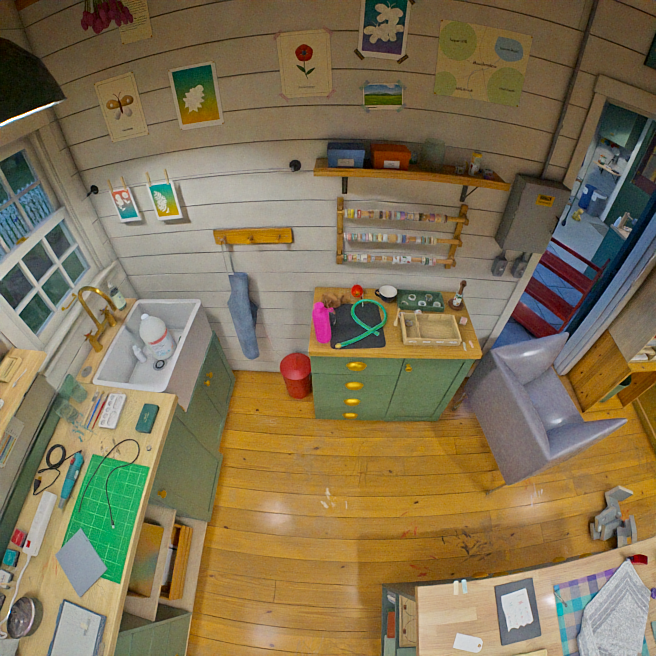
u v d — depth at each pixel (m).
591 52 0.676
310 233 1.452
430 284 1.641
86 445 1.058
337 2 0.712
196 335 1.581
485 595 0.713
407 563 1.454
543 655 0.546
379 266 1.576
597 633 0.537
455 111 0.965
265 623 1.245
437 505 1.673
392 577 1.406
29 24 0.642
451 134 1.038
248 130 1.082
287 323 1.950
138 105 0.969
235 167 1.206
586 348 1.951
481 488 1.715
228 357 2.276
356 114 1.021
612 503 1.433
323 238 1.469
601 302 1.749
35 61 0.314
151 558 1.082
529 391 1.640
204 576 1.406
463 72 0.847
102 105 0.947
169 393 1.295
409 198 1.277
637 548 0.696
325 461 1.908
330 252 1.530
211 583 1.382
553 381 1.677
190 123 1.048
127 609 0.913
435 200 1.270
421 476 1.808
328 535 1.591
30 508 0.845
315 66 0.888
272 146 1.135
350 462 1.899
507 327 2.634
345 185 1.196
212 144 1.124
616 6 0.536
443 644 0.628
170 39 0.788
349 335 1.462
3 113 0.290
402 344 1.423
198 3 0.701
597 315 1.780
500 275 1.491
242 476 1.840
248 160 1.182
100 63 0.816
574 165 1.015
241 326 1.789
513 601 0.679
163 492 1.065
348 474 1.845
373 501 1.721
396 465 1.870
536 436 1.224
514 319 2.700
